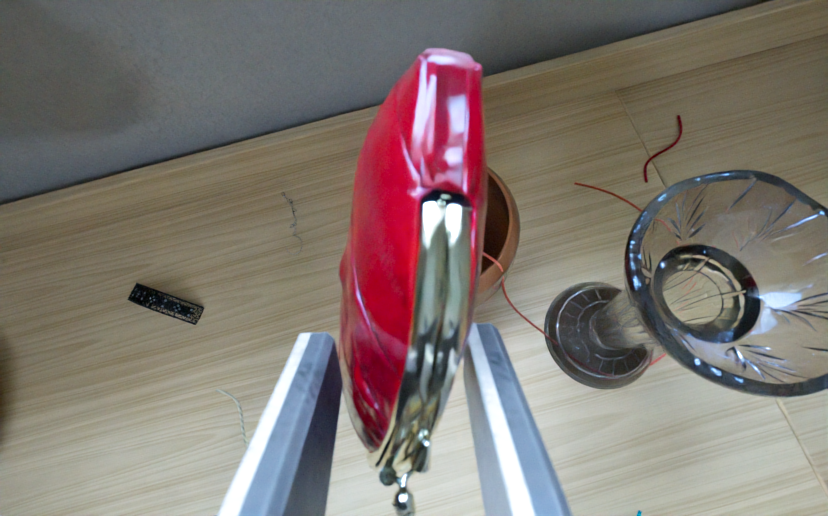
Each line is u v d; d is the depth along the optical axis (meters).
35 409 0.447
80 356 0.462
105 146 0.440
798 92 0.499
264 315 0.461
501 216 0.427
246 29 0.357
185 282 0.480
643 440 0.394
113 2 0.310
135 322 0.469
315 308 0.459
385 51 0.417
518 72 0.454
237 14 0.343
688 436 0.392
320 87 0.440
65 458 0.428
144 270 0.489
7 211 0.446
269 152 0.459
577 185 0.482
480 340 0.099
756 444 0.386
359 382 0.100
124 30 0.332
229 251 0.489
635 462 0.388
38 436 0.437
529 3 0.408
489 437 0.075
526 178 0.490
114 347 0.462
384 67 0.437
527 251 0.461
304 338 0.105
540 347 0.428
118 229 0.509
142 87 0.385
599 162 0.489
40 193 0.482
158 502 0.408
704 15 0.487
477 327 0.105
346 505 0.395
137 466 0.420
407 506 0.087
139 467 0.420
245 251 0.487
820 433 0.385
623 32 0.479
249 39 0.367
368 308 0.088
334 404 0.103
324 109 0.472
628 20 0.463
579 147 0.497
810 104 0.493
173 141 0.458
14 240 0.490
